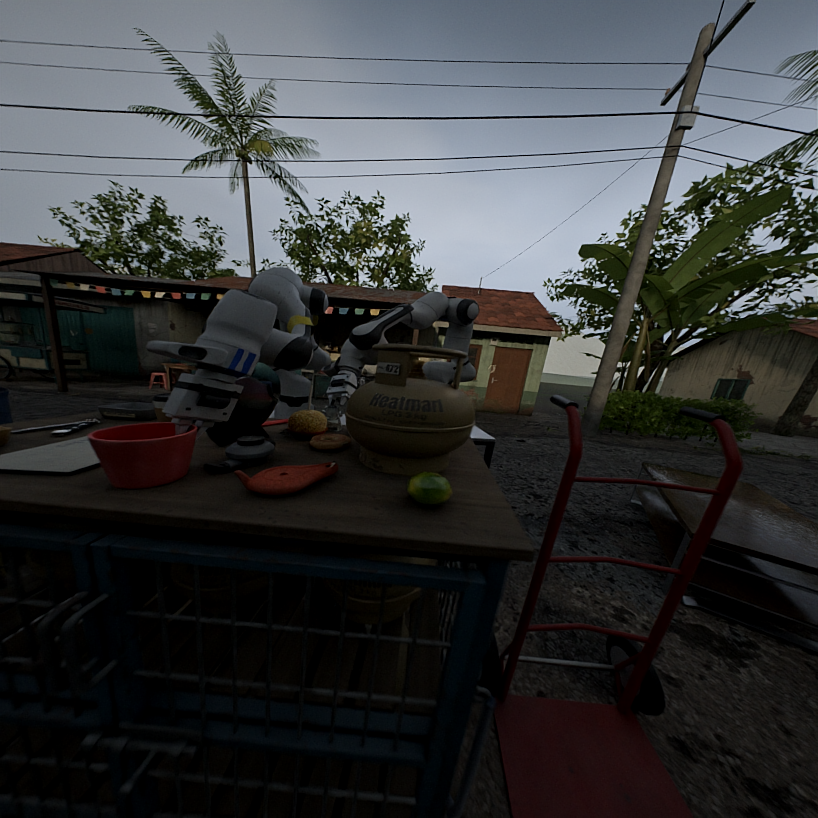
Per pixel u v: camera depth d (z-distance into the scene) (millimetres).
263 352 512
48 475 372
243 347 424
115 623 336
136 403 743
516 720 722
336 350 6262
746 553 1051
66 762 418
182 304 6342
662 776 642
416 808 399
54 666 304
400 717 369
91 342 6687
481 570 324
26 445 465
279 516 324
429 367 1108
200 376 401
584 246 4675
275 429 706
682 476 1870
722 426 613
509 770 629
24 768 537
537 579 658
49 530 327
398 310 824
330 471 425
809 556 1031
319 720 404
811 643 1015
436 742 366
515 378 6547
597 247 4734
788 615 1011
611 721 738
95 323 6578
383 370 465
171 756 358
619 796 605
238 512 325
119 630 340
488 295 7424
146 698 393
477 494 431
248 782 414
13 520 580
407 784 556
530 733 698
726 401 5117
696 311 5291
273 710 411
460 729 387
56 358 4396
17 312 6549
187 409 394
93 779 425
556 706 760
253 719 401
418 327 909
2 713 386
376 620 560
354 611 520
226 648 491
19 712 388
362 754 378
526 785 609
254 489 357
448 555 326
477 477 502
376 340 768
